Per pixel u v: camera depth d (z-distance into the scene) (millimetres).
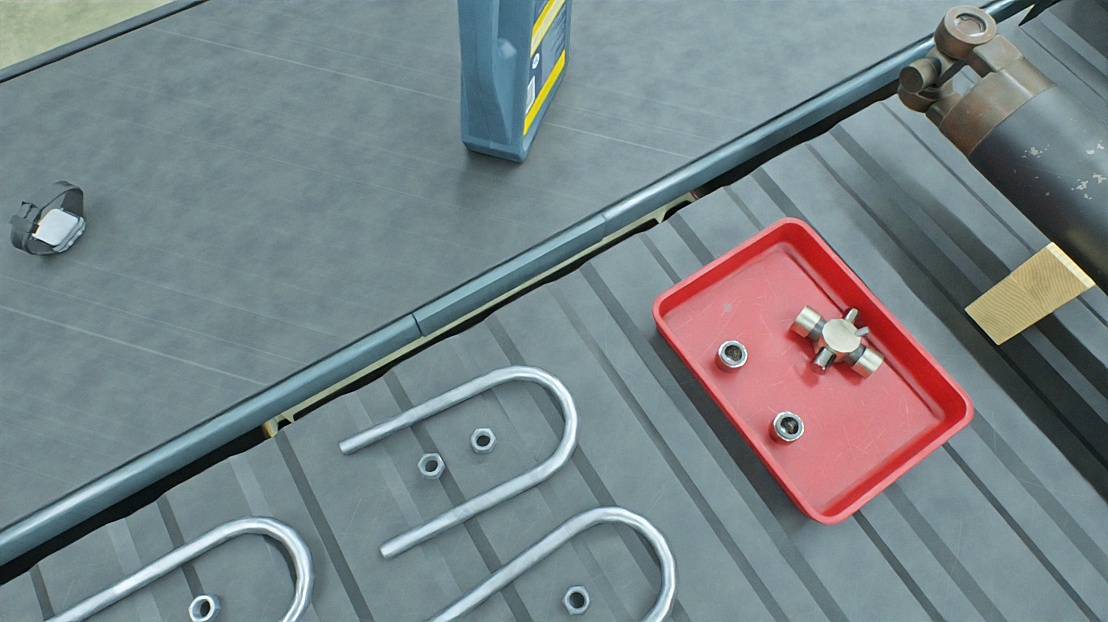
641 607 592
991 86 607
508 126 701
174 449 645
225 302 696
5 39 2014
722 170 807
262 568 596
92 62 819
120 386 661
